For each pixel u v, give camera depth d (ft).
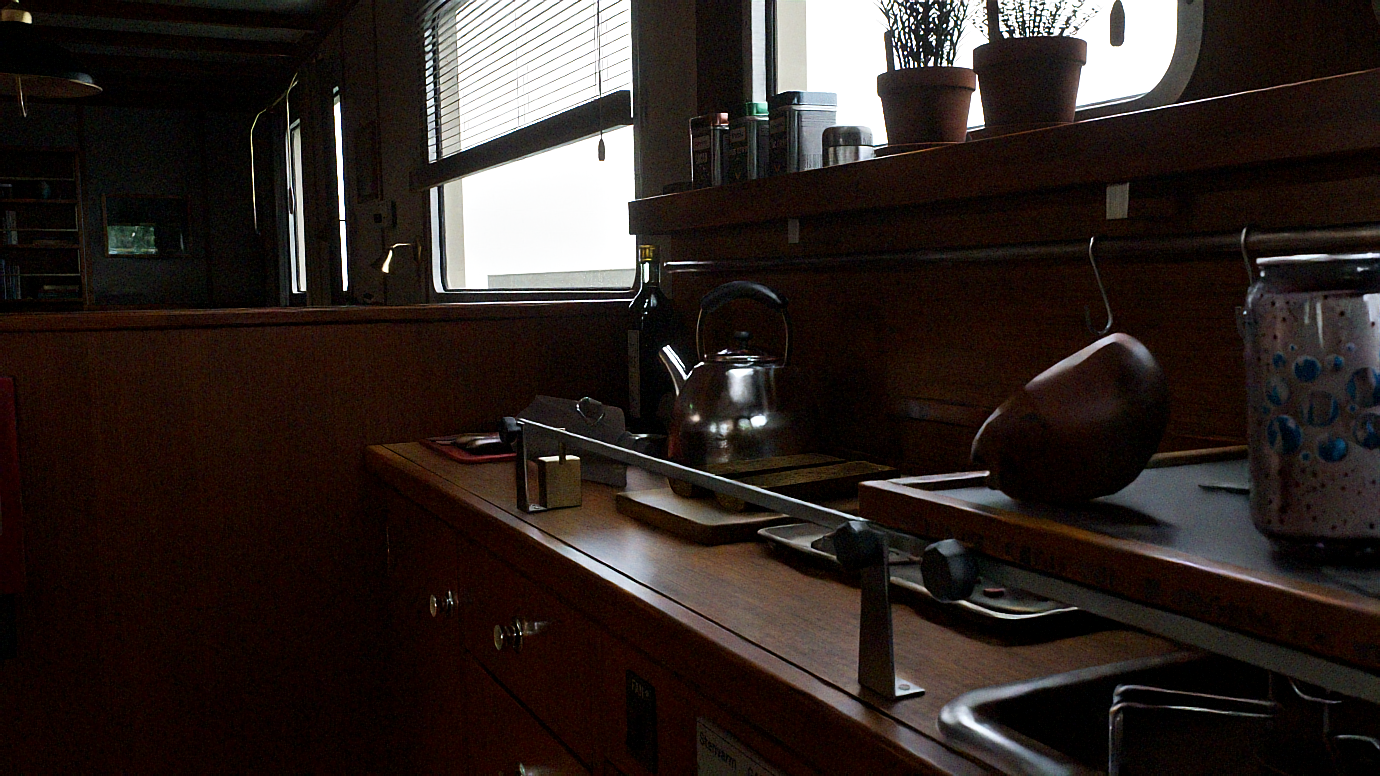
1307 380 1.629
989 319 4.289
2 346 5.334
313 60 16.079
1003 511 1.973
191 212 23.895
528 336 6.319
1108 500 2.166
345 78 16.020
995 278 4.250
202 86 22.285
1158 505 2.112
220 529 5.748
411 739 5.628
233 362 5.727
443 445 5.637
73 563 5.500
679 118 7.070
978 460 2.100
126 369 5.540
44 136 22.784
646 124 7.492
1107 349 2.011
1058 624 2.602
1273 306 1.657
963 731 1.985
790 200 5.014
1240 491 2.203
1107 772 1.996
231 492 5.759
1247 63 3.614
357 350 5.960
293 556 5.894
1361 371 1.601
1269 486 1.690
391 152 13.832
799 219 5.437
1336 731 1.761
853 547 2.173
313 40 17.659
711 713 2.778
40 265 22.851
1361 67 3.299
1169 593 1.622
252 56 20.085
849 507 3.743
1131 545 1.711
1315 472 1.632
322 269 16.234
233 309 5.685
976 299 4.347
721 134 5.862
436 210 12.357
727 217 5.520
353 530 6.005
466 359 6.189
